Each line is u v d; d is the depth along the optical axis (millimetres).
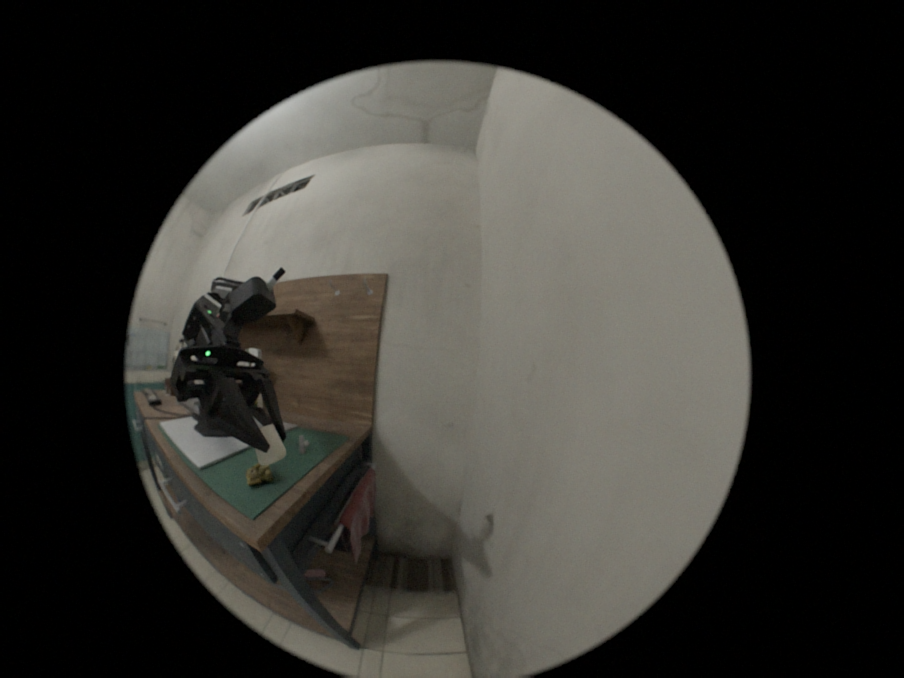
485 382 640
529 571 190
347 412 702
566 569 123
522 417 363
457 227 748
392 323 732
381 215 725
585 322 199
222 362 114
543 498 239
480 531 466
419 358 738
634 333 121
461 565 556
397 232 731
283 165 576
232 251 614
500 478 419
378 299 709
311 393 692
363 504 387
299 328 654
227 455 216
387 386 731
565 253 222
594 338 184
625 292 126
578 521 150
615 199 89
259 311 142
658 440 82
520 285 396
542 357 308
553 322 275
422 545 738
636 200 61
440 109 387
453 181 748
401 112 400
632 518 79
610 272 142
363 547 594
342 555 510
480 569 377
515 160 296
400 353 734
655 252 70
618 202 88
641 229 76
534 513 249
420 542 737
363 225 720
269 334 675
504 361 487
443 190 744
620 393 140
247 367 163
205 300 112
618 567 58
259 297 124
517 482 335
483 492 517
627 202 75
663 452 73
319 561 429
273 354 677
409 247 735
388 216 728
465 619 307
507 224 444
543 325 306
